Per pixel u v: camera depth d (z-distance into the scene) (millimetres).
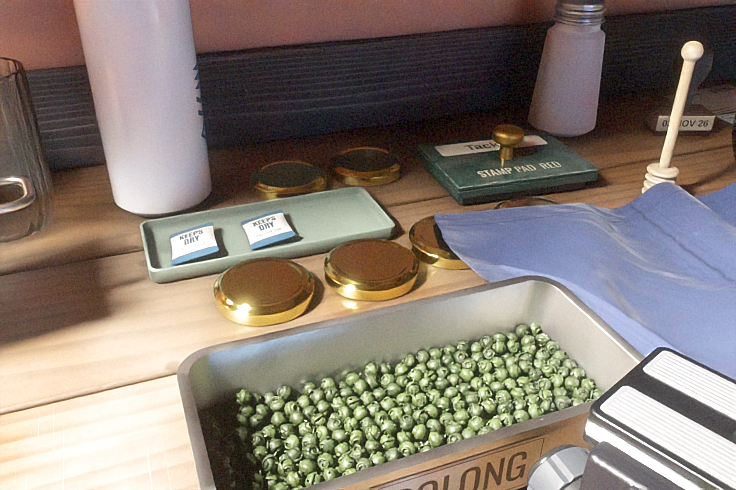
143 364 322
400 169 498
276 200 447
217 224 432
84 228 433
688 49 411
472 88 599
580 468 212
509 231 409
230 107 528
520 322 325
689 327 340
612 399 161
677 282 374
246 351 274
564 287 308
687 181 497
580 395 286
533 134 529
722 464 143
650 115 574
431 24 572
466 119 604
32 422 290
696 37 662
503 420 274
